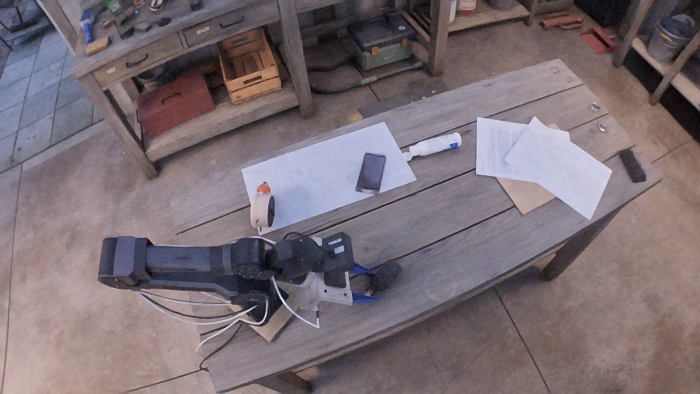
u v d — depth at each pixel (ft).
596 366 4.958
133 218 6.779
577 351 5.122
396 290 3.058
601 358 5.008
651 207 6.211
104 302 5.956
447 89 7.853
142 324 5.754
